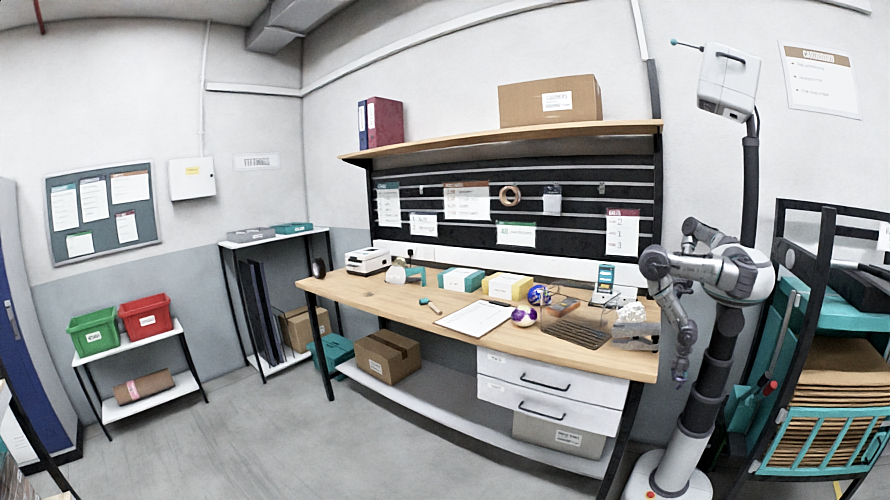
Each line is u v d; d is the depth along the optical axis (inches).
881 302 14.02
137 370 62.88
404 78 75.97
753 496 30.41
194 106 73.78
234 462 52.56
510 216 64.75
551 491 48.36
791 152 31.98
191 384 70.14
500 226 66.48
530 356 38.95
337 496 48.57
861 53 15.74
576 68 52.14
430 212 76.68
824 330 28.47
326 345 94.39
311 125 103.51
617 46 46.56
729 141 38.98
